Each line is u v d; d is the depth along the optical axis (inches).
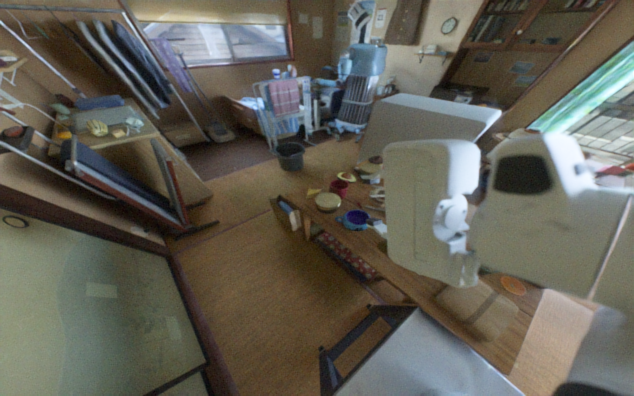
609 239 3.15
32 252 22.23
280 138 103.11
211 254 50.00
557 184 3.60
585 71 57.15
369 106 85.79
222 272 46.32
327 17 98.98
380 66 69.92
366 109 85.51
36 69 59.54
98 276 27.36
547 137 3.76
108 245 33.82
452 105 52.12
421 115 50.85
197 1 69.23
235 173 78.14
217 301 41.39
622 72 54.40
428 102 54.14
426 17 74.84
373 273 40.91
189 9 69.58
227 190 69.91
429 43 79.20
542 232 3.79
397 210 8.00
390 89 94.67
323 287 43.80
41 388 15.22
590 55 54.93
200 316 39.18
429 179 6.46
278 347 35.51
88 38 50.88
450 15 69.85
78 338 19.80
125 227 41.90
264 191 69.65
